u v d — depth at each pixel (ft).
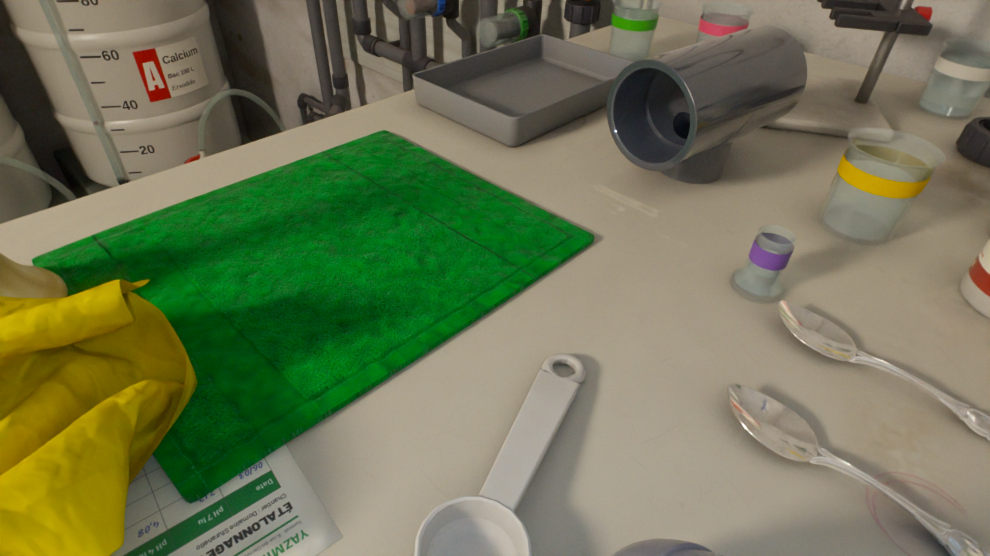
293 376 0.955
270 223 1.301
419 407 0.929
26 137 5.779
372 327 1.049
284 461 0.846
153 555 0.736
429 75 1.866
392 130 1.721
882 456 0.879
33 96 5.667
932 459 0.877
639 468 0.852
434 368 0.995
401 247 1.242
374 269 1.181
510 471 0.794
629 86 1.407
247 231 1.274
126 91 4.804
